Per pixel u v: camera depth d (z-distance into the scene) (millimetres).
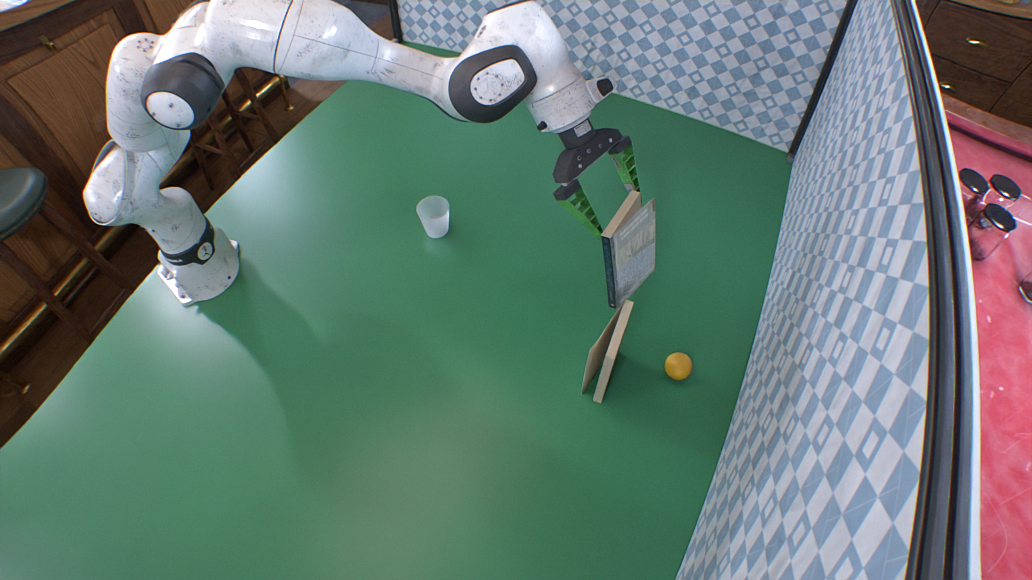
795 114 1199
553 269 1075
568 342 981
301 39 551
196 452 846
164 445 849
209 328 995
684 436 874
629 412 901
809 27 1012
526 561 762
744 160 1273
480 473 843
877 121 579
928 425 233
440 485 830
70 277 1717
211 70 551
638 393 921
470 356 965
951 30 1885
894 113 513
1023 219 1098
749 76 1188
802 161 1121
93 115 1717
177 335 985
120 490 792
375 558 760
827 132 910
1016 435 767
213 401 905
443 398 918
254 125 2541
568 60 673
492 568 756
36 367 1721
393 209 1172
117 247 2062
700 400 912
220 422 881
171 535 756
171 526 765
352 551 765
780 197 1200
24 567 704
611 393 922
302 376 939
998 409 798
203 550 747
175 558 734
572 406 909
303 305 1027
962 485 199
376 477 836
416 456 858
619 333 800
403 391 925
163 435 860
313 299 1035
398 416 898
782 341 745
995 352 870
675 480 831
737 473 687
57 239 1753
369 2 3316
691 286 1051
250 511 792
